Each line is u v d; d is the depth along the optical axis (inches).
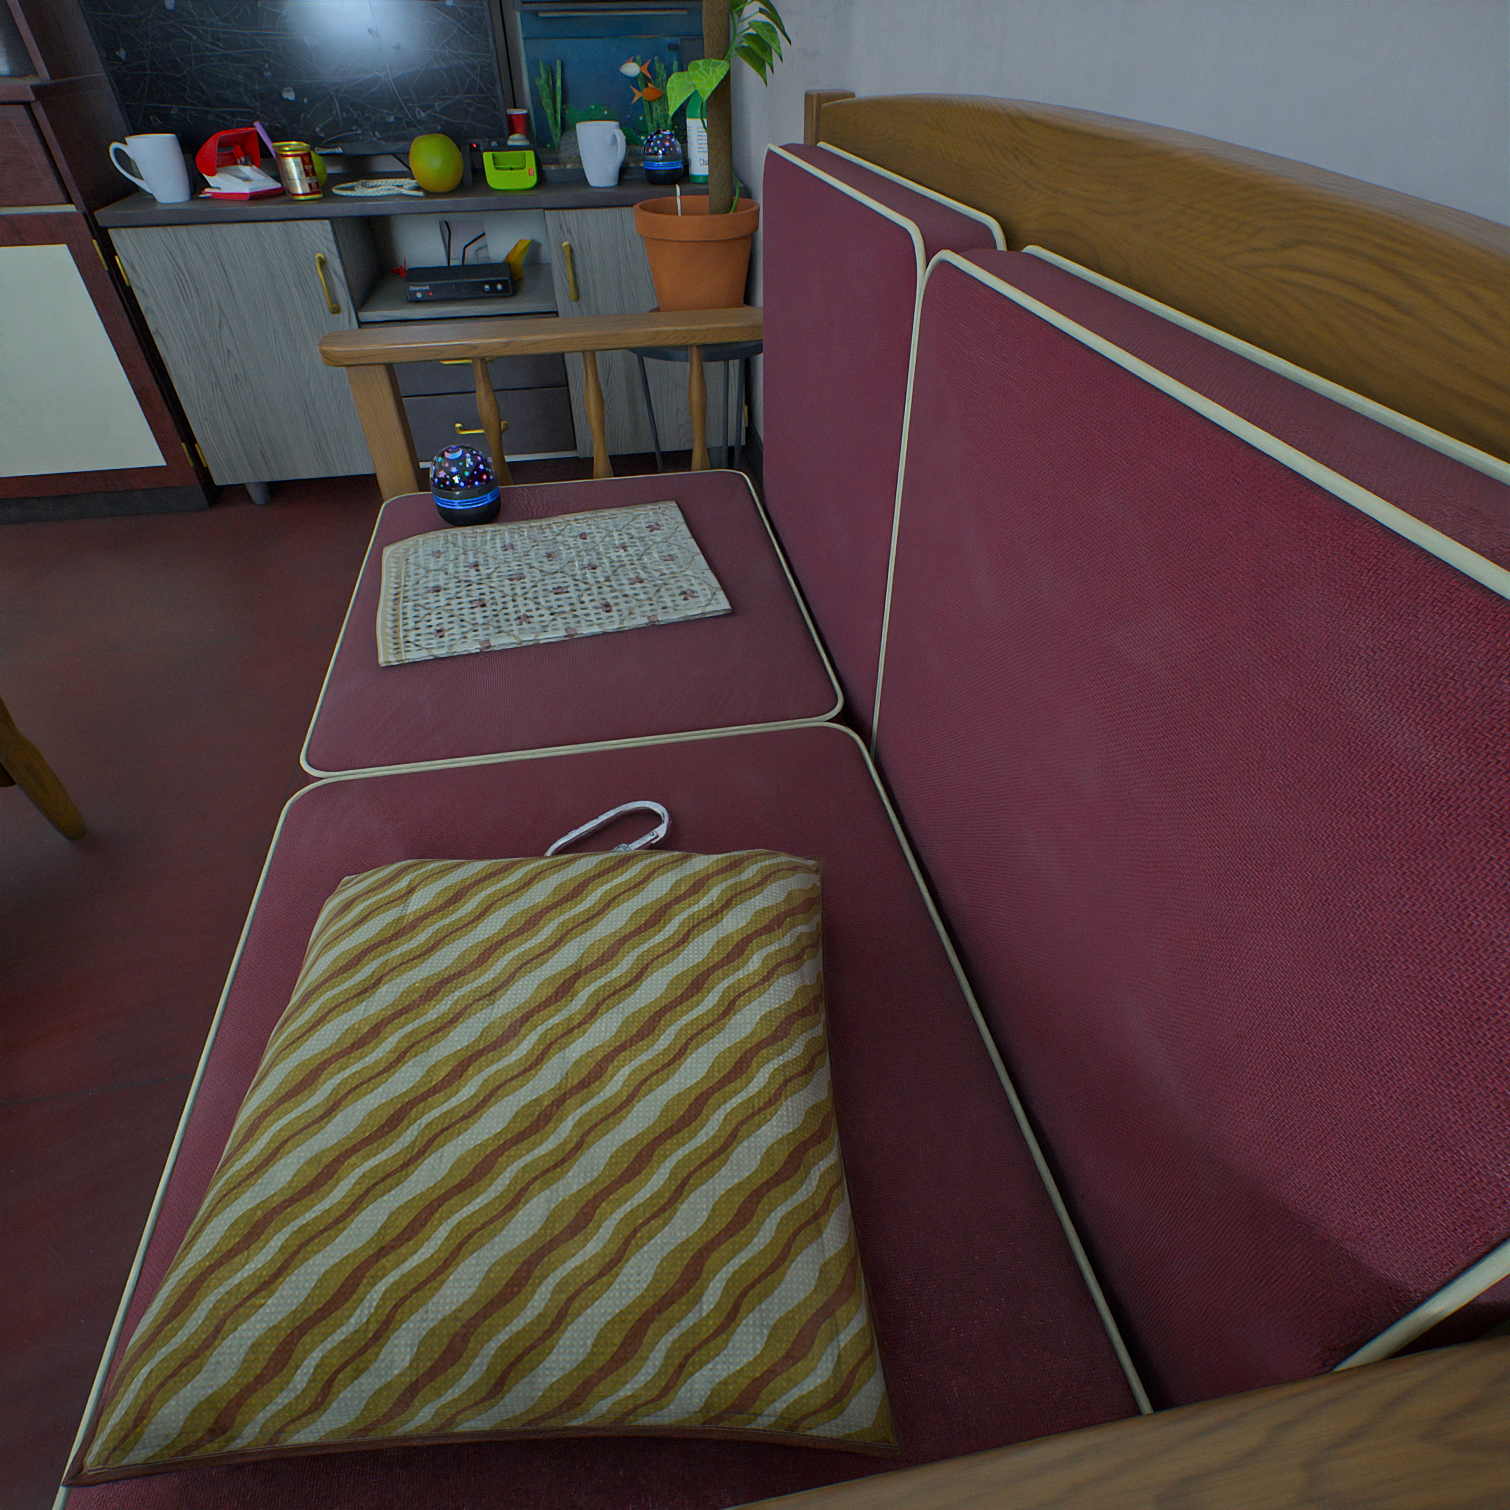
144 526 78.16
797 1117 16.52
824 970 20.90
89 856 47.60
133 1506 15.17
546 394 77.36
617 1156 15.71
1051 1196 19.23
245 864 47.02
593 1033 17.62
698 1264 14.39
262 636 64.17
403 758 30.58
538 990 18.39
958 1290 17.40
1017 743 19.07
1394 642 9.96
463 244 83.38
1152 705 14.14
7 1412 28.67
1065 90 26.11
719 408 80.65
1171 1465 9.52
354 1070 17.03
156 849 47.94
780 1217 15.07
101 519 79.34
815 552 35.96
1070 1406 16.08
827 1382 13.91
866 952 23.72
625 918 19.79
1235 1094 13.33
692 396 47.31
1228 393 13.35
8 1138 35.68
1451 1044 9.74
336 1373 13.75
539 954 19.07
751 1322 14.10
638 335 43.58
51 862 47.30
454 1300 14.07
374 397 44.19
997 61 29.88
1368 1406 9.89
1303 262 14.23
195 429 74.48
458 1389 13.75
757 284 74.72
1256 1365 14.18
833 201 29.48
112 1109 36.57
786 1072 17.16
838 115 36.97
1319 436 11.91
